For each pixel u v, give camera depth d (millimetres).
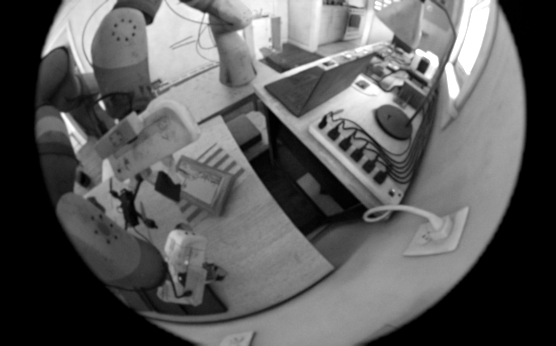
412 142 415
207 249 251
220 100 706
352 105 548
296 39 2878
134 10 132
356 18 2822
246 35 2335
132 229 221
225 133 514
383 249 172
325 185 634
